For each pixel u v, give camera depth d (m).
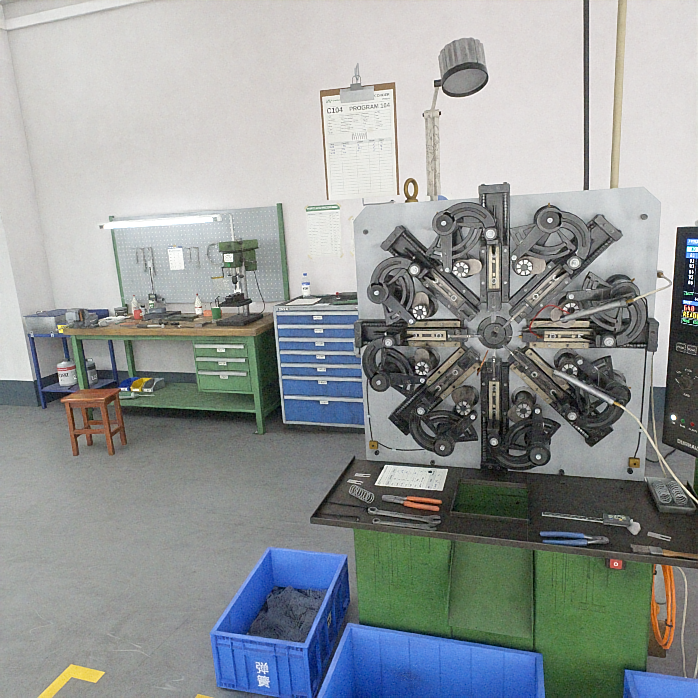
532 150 3.987
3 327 5.341
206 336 4.324
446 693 1.747
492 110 4.006
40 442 4.485
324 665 2.038
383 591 1.787
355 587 2.482
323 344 4.146
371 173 1.667
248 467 3.784
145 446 4.266
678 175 3.753
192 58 4.596
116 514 3.258
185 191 4.893
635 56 3.674
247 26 4.400
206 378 4.418
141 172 4.982
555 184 3.992
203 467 3.827
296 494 3.366
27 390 5.433
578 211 1.546
